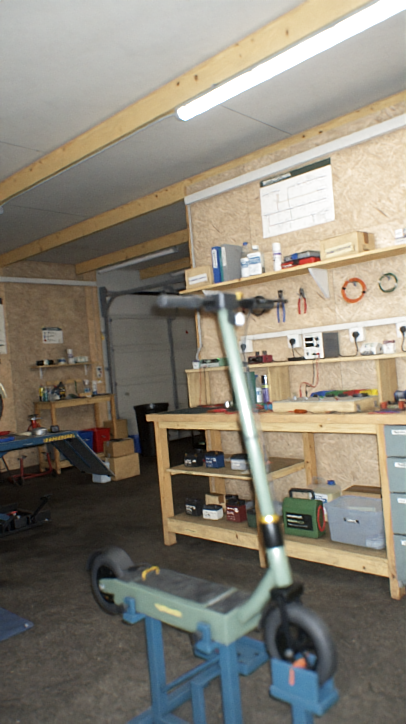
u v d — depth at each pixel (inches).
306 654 59.15
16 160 155.08
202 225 168.79
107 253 288.33
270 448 156.17
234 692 66.08
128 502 203.36
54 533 171.74
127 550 149.61
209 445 172.02
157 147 154.56
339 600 108.61
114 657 94.46
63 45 102.84
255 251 155.81
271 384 143.76
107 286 326.94
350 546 116.66
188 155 162.49
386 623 97.98
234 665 66.38
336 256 129.26
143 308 345.88
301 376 147.20
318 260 135.75
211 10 96.37
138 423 305.71
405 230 120.44
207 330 169.10
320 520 124.83
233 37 105.01
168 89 119.64
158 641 75.38
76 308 308.38
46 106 125.53
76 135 142.20
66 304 303.90
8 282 280.25
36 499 221.65
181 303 58.69
